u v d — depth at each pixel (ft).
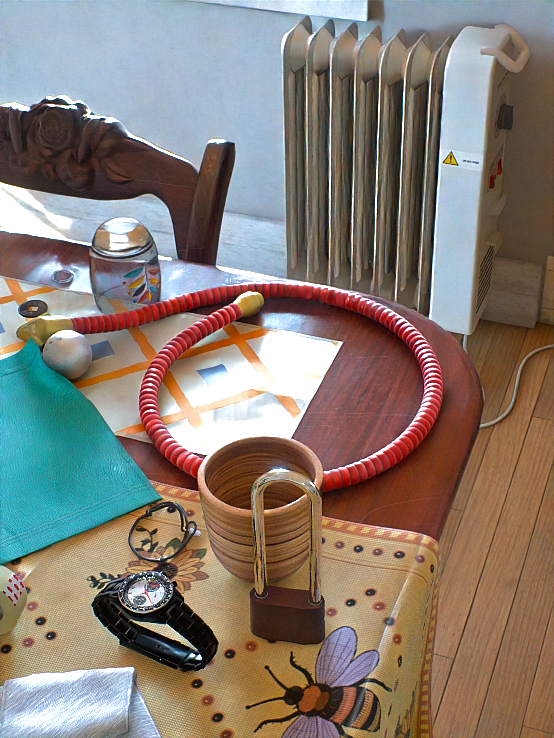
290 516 2.876
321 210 7.696
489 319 8.286
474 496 6.974
